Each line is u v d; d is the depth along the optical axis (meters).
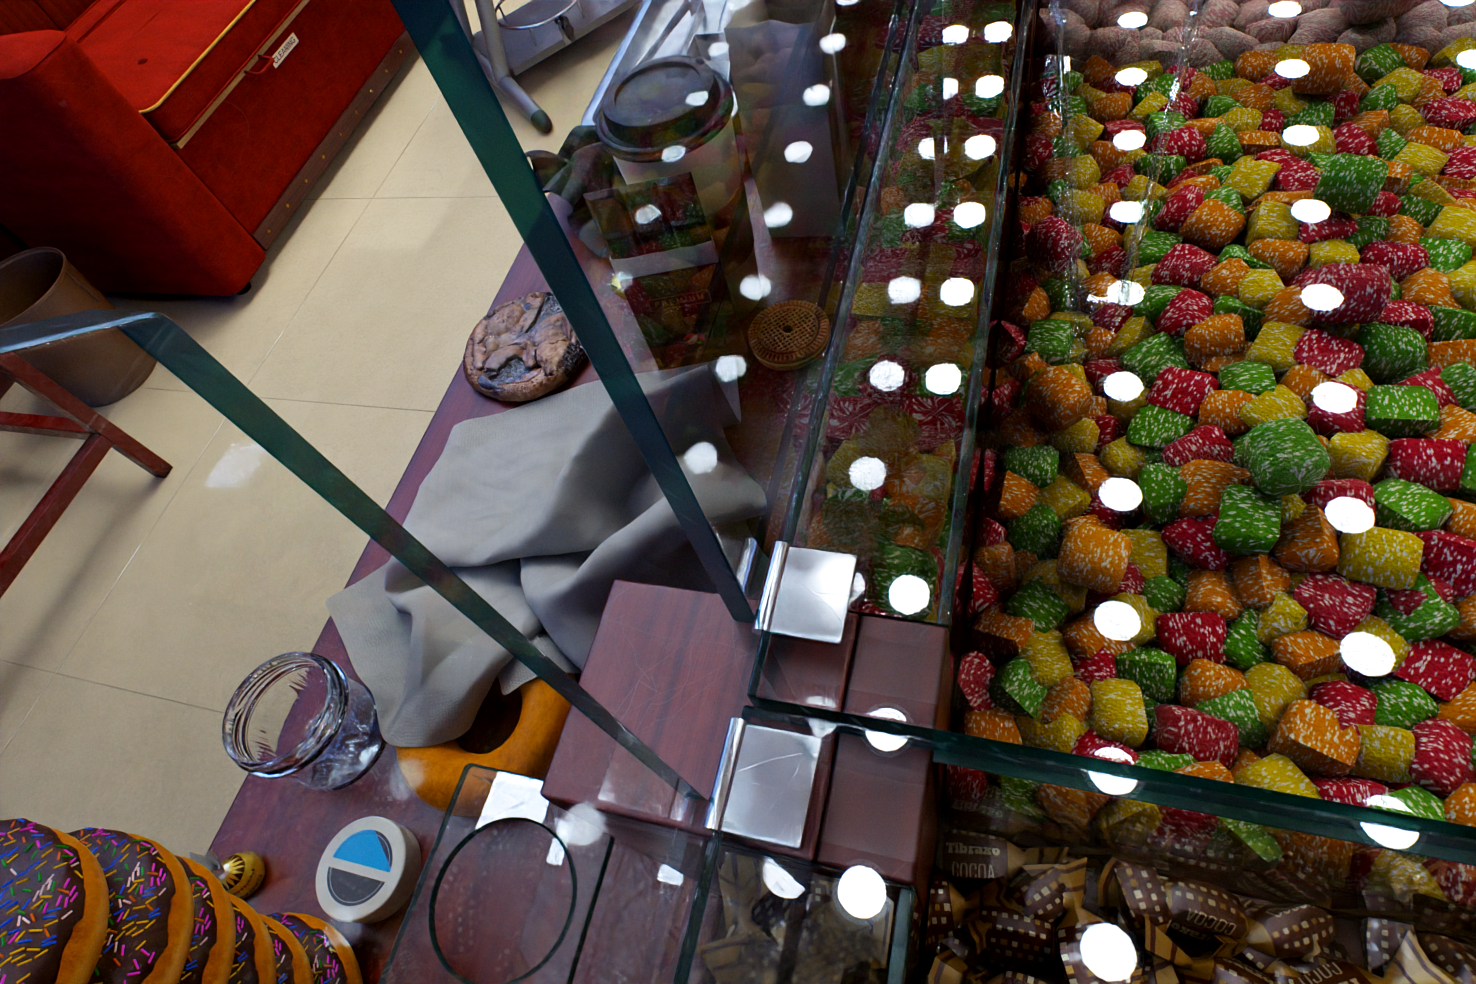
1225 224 0.349
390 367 1.725
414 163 2.121
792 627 0.218
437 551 0.505
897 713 0.214
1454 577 0.263
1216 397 0.309
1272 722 0.266
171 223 1.752
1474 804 0.240
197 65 1.768
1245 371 0.311
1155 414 0.320
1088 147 0.426
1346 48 0.385
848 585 0.221
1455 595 0.264
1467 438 0.277
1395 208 0.338
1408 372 0.303
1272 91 0.409
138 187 1.679
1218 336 0.320
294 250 2.029
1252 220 0.350
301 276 1.965
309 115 2.074
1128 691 0.279
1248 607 0.283
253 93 1.922
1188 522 0.294
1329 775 0.257
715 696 0.226
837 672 0.222
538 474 0.546
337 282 1.921
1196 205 0.360
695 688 0.229
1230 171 0.376
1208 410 0.309
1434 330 0.307
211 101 1.798
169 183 1.734
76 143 1.585
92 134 1.586
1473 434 0.277
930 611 0.248
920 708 0.213
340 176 2.165
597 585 0.452
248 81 1.907
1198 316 0.330
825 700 0.219
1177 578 0.299
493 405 0.614
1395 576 0.264
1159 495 0.299
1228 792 0.185
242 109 1.900
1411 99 0.395
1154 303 0.347
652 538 0.454
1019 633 0.294
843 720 0.211
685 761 0.218
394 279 1.881
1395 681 0.265
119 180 1.655
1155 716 0.279
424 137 2.178
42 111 1.530
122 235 1.812
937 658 0.219
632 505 0.524
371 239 1.984
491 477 0.562
